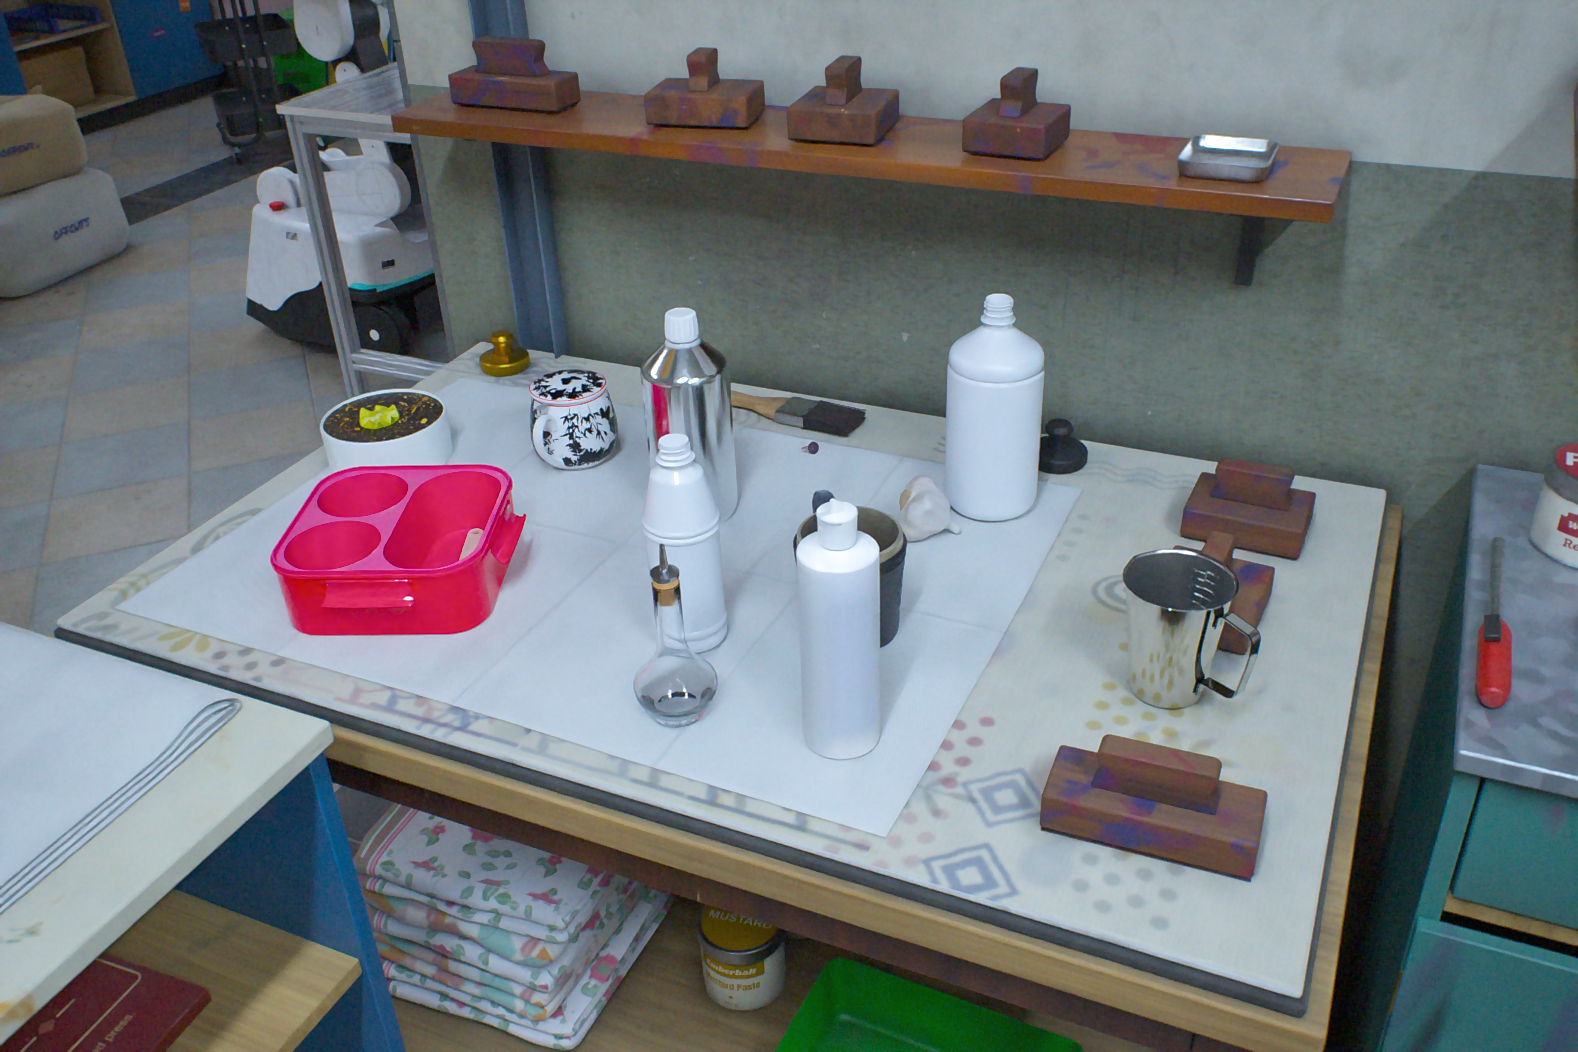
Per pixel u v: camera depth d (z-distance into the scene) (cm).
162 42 627.4
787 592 130.0
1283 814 102.5
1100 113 137.3
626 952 166.3
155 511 315.1
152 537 305.1
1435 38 121.9
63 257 442.5
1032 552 134.3
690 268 166.8
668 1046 158.6
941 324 156.2
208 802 102.4
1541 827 103.7
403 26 167.1
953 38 139.8
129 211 508.0
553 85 149.4
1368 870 168.2
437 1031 161.7
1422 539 144.8
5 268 427.3
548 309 175.1
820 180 153.8
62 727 107.9
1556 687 107.6
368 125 295.7
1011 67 138.8
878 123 135.4
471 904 152.4
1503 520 128.7
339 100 303.9
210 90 663.1
